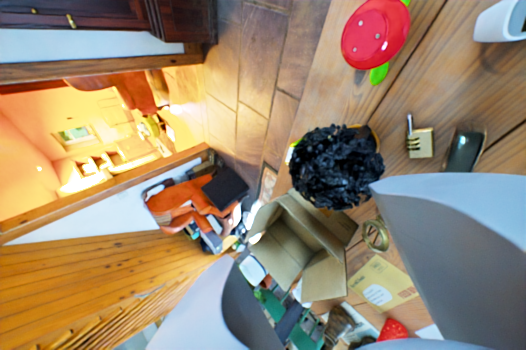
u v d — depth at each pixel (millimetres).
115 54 1308
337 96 327
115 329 1894
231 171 2374
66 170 4700
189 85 2207
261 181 2033
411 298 416
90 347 1709
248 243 3340
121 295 1738
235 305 54
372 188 77
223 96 1824
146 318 2287
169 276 2247
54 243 1738
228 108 1856
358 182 209
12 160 2949
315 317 2728
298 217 348
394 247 387
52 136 4555
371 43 179
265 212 446
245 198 2568
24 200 2579
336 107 337
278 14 1070
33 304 1325
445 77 226
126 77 2393
